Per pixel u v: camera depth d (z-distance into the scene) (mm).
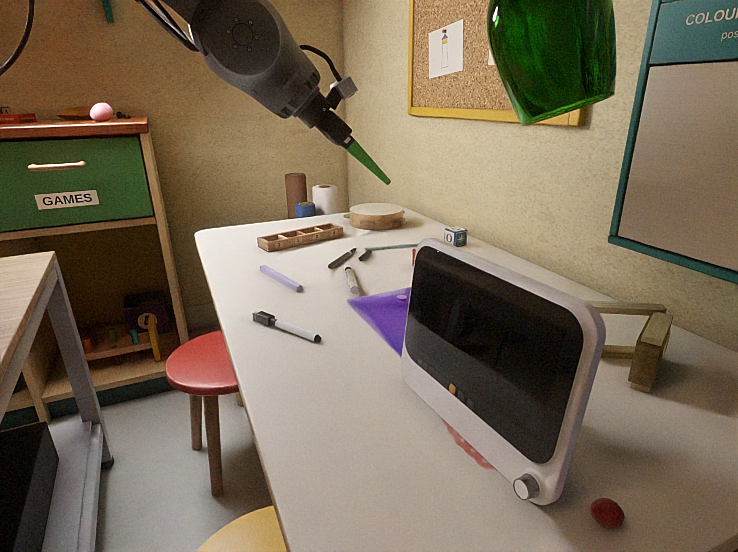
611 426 482
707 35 483
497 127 998
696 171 515
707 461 435
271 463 441
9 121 1159
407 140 1371
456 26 1048
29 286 787
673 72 520
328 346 643
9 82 1346
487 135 1033
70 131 1079
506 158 988
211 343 1116
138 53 1448
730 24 462
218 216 1717
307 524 377
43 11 1323
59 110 1416
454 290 455
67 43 1369
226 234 1170
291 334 677
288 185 1514
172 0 598
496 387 412
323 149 1793
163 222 1242
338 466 436
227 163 1667
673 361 595
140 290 1670
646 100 554
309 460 443
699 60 494
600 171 780
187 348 1095
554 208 887
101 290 1617
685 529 368
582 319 335
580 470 427
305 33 1626
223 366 1020
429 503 395
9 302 727
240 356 622
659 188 558
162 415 1332
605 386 547
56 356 1474
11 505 740
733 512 382
